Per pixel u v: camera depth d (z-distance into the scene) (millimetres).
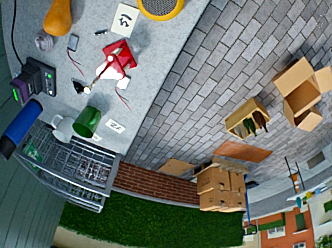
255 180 2707
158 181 2553
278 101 1229
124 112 448
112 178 578
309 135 1515
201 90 1290
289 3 596
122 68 266
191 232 2225
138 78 355
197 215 2511
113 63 254
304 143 1657
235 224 2621
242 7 734
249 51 955
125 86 368
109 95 405
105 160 980
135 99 406
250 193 3445
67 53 309
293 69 793
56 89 406
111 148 624
